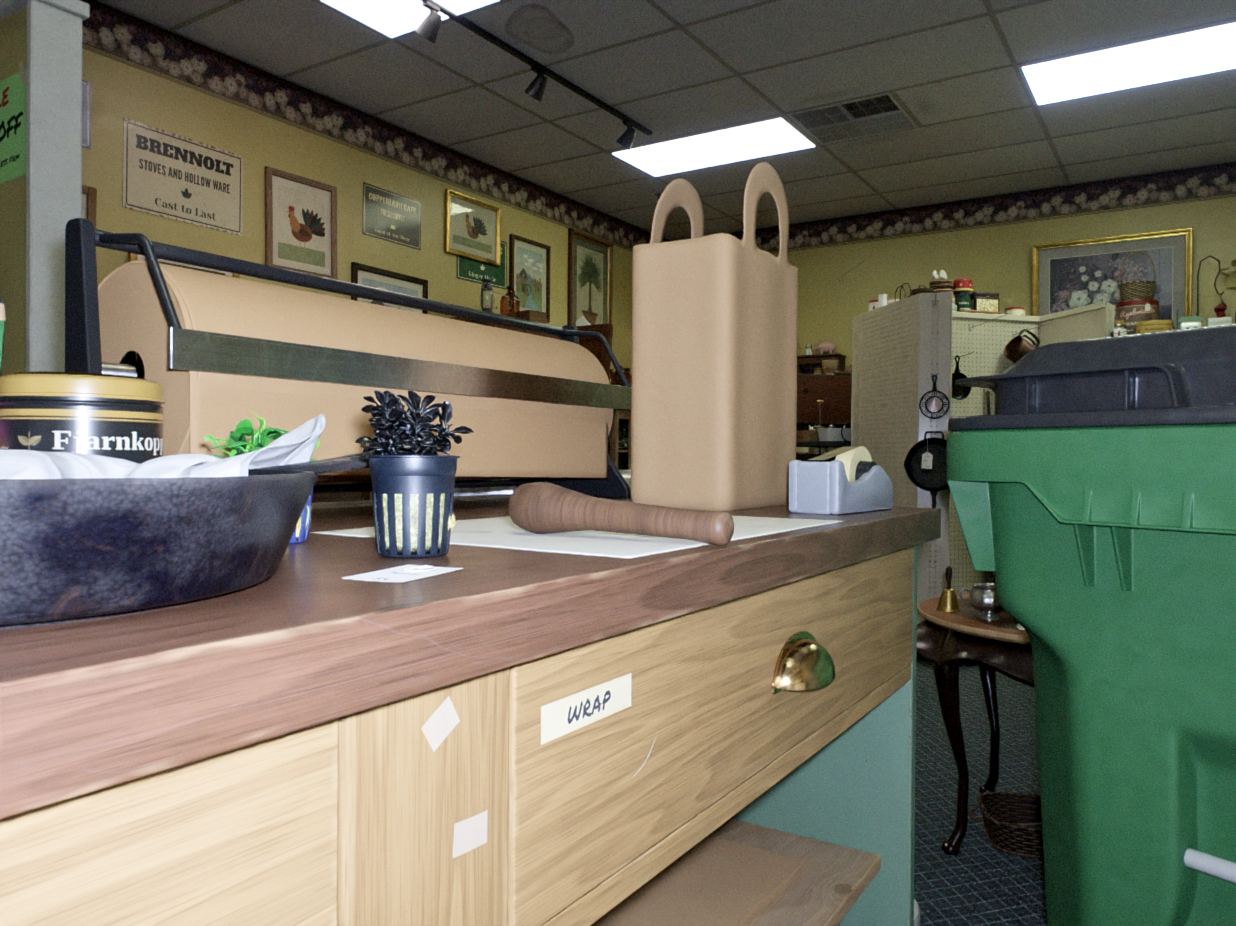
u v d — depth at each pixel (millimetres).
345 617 322
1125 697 1162
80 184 1888
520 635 403
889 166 6058
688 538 602
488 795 416
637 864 532
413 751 375
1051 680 1315
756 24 4089
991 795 2503
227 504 331
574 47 4332
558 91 4857
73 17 1873
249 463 502
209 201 4360
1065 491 1171
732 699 635
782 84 4742
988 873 2194
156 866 283
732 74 4625
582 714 478
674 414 1007
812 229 7449
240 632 293
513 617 398
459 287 5845
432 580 419
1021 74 4563
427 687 354
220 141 4408
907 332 4522
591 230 7106
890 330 4700
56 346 1851
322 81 4751
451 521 520
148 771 260
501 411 1034
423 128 5423
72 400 578
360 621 325
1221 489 1022
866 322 4977
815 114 5142
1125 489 1109
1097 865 1200
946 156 5836
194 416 716
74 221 735
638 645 527
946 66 4510
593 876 490
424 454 515
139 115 4070
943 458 4363
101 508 293
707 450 984
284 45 4335
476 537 638
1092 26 4082
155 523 308
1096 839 1200
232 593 375
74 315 735
